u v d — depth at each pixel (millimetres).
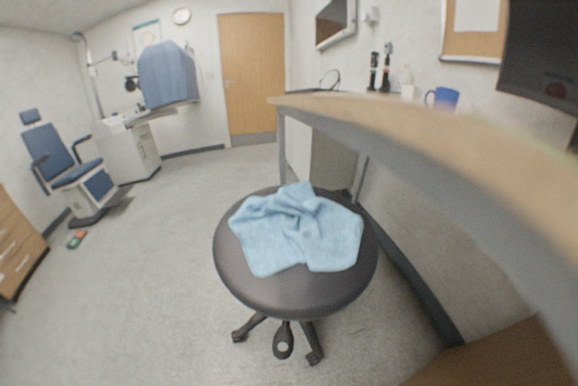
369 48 579
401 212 668
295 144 1131
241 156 2052
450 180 74
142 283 618
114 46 977
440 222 458
